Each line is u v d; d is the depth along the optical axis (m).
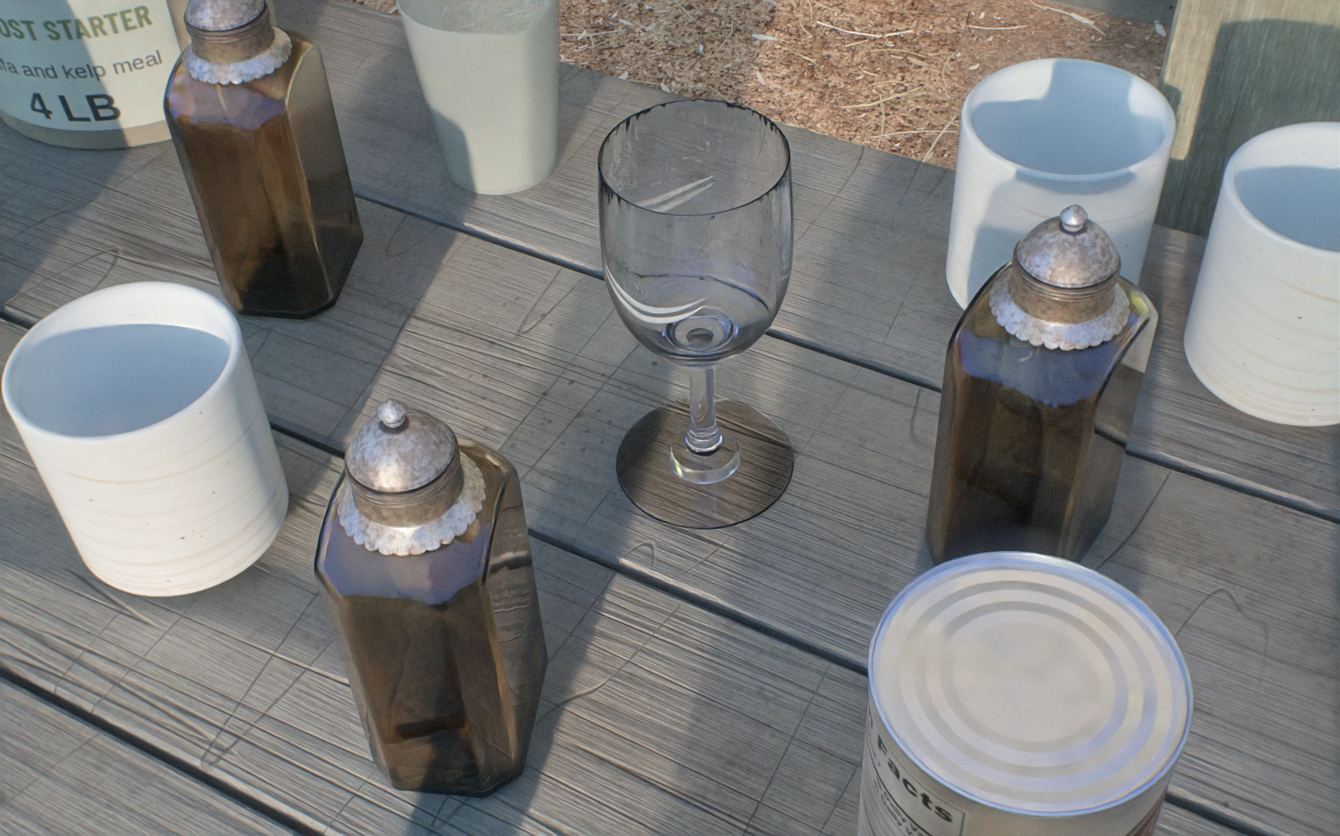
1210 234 0.592
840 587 0.566
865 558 0.574
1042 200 0.588
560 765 0.520
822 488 0.599
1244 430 0.610
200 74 0.615
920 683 0.402
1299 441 0.604
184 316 0.568
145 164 0.769
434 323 0.677
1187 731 0.386
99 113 0.760
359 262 0.709
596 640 0.555
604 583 0.572
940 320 0.663
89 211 0.745
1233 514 0.580
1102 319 0.487
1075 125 0.648
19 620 0.575
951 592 0.422
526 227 0.721
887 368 0.646
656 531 0.589
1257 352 0.582
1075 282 0.476
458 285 0.694
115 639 0.566
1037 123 0.650
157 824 0.513
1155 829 0.493
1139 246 0.617
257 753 0.529
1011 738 0.390
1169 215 0.787
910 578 0.567
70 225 0.738
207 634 0.566
